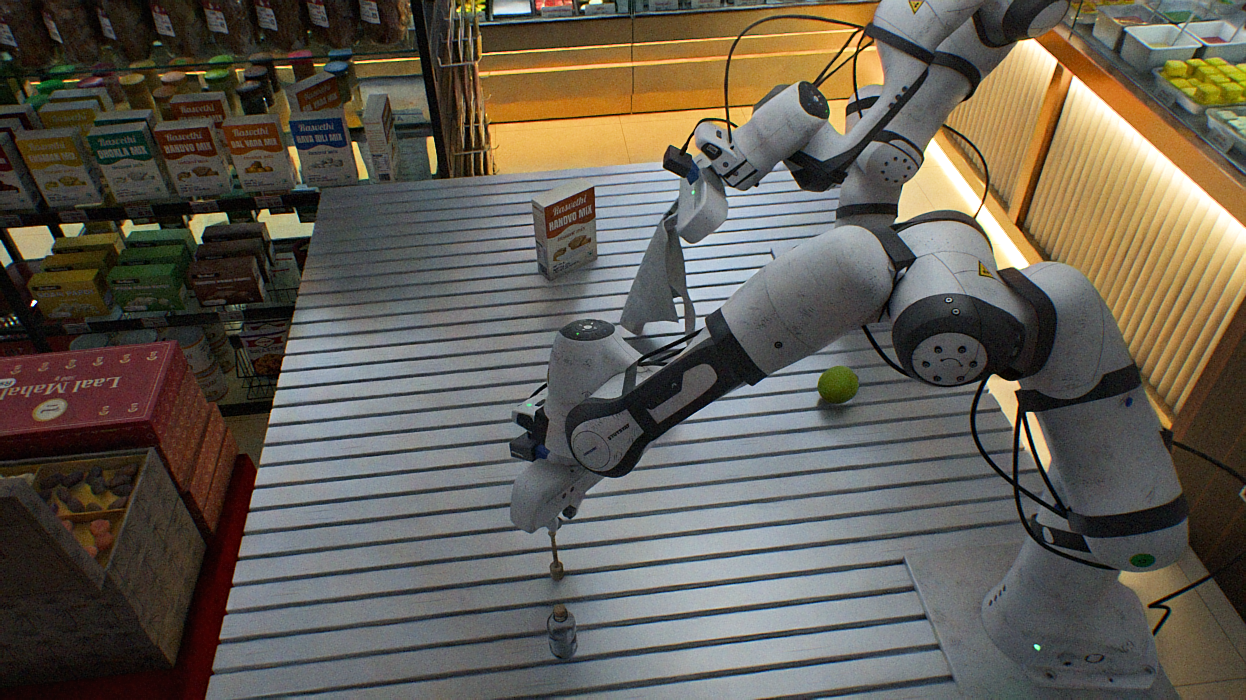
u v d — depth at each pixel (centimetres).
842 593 132.4
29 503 110.7
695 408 98.5
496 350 174.4
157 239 252.6
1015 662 122.1
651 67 415.9
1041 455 270.8
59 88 251.0
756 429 157.2
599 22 399.3
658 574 135.5
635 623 130.7
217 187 225.1
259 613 131.8
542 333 177.6
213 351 274.3
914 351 86.5
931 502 144.6
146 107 256.5
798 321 93.2
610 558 137.8
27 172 221.3
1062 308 87.1
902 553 137.4
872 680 122.2
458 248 199.8
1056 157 317.4
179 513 152.8
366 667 125.1
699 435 156.4
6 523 111.7
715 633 127.9
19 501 108.8
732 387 96.6
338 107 238.8
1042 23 135.0
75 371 154.7
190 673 145.6
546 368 170.0
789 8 404.7
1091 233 301.6
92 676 144.7
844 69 427.1
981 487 146.6
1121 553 95.1
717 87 426.2
